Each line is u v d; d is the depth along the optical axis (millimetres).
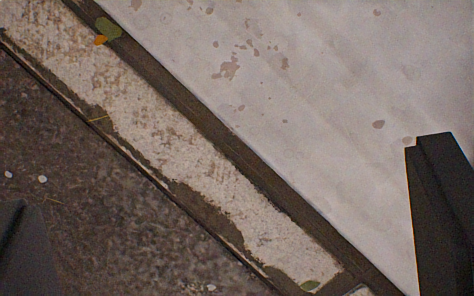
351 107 533
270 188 1488
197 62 528
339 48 517
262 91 533
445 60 515
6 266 136
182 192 1499
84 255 1571
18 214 152
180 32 520
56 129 1462
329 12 508
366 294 1562
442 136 149
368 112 534
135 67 1408
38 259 151
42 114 1452
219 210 1509
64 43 1393
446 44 511
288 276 1559
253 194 1489
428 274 147
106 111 1441
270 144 549
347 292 1570
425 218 140
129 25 521
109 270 1582
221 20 515
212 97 538
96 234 1549
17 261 140
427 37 510
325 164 552
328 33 514
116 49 1397
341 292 1571
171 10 515
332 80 527
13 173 1507
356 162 550
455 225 125
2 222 147
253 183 1481
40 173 1502
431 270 142
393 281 588
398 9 504
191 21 517
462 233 122
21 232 145
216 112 542
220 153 1460
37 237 153
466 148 540
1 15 1381
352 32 512
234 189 1488
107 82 1418
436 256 134
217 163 1468
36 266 150
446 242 123
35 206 154
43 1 1365
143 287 1593
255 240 1530
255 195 1490
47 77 1422
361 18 508
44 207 1533
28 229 148
